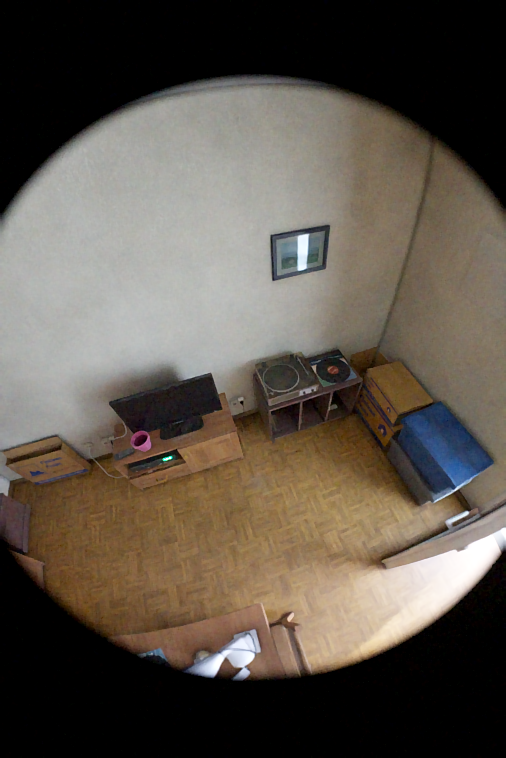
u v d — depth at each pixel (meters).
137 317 1.661
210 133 1.093
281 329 2.115
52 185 1.019
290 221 1.521
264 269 1.699
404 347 2.316
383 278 2.053
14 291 1.282
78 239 1.236
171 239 1.396
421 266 1.858
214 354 2.085
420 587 1.669
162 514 2.214
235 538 2.050
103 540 2.082
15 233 1.090
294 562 1.900
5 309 1.326
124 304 1.572
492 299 1.397
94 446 2.434
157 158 1.105
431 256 1.740
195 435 2.077
